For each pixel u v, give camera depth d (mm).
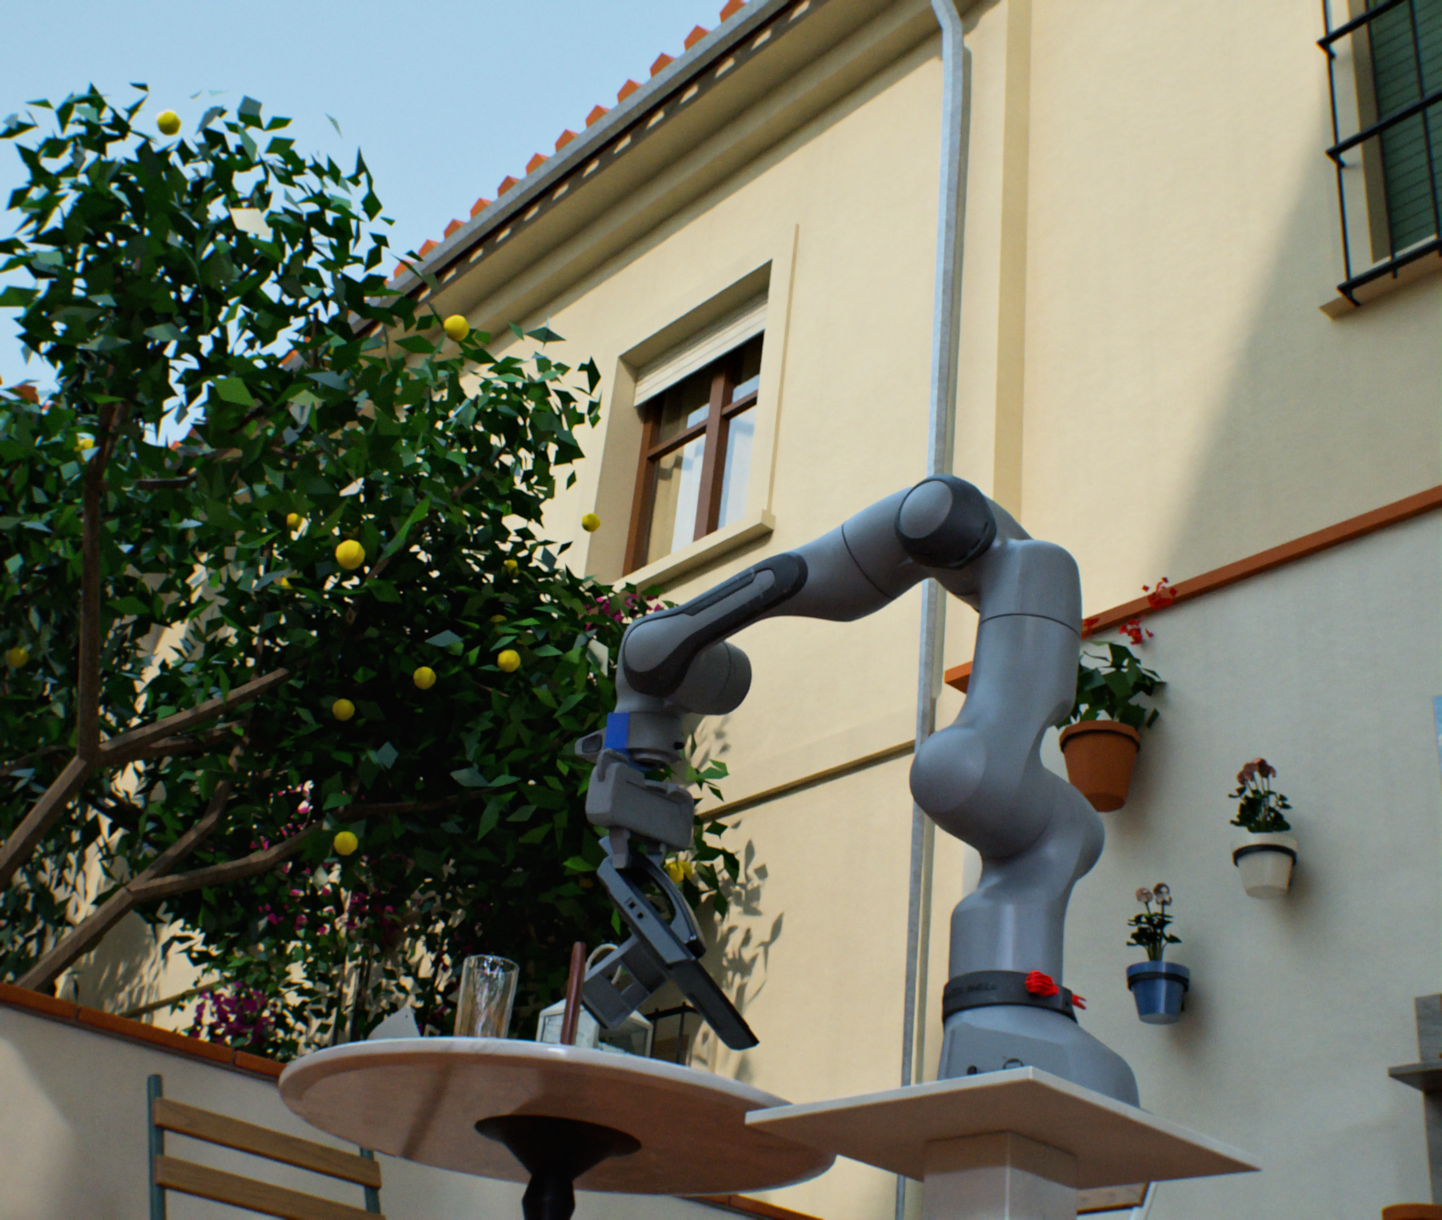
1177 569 5260
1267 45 5865
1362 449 4924
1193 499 5321
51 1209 2945
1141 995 4213
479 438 6125
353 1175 2790
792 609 2105
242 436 5014
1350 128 5406
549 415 5946
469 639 6289
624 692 2258
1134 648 4852
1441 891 3904
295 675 5842
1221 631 4649
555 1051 1855
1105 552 5509
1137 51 6368
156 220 4755
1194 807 4492
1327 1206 3816
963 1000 1712
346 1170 2786
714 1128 2028
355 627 6014
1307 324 5256
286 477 5135
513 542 6578
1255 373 5334
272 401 4327
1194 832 4461
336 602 6152
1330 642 4380
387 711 6163
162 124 5061
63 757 6197
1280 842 4116
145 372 4760
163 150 5085
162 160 5110
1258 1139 3999
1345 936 4035
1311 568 4511
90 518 5063
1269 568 4604
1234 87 5906
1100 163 6276
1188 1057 4219
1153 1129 1576
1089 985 4519
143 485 5004
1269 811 4215
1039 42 6843
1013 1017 1671
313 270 5418
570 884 5663
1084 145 6384
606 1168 2268
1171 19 6295
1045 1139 1643
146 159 4766
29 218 5003
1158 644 4793
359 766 5892
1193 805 4496
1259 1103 4032
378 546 6142
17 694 5918
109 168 4825
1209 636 4672
